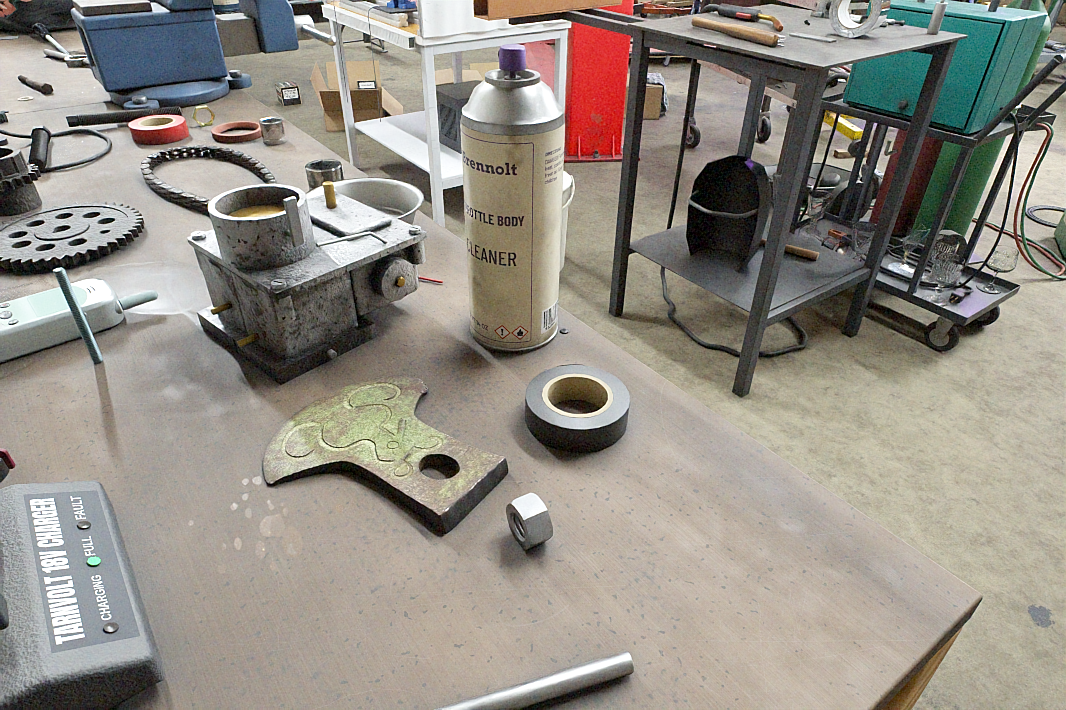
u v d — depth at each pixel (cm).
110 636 27.7
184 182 75.7
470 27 248.9
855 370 209.5
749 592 33.2
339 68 313.6
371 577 33.7
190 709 28.4
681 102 453.2
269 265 45.1
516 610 32.3
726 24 169.4
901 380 205.6
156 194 72.8
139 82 97.5
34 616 27.3
